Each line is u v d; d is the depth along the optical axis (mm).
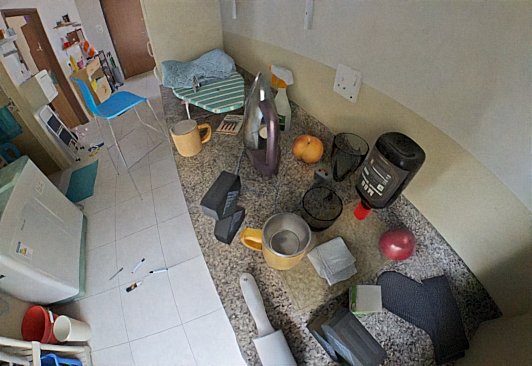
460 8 161
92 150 2079
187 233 1409
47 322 674
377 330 292
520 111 149
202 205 316
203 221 461
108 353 811
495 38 140
